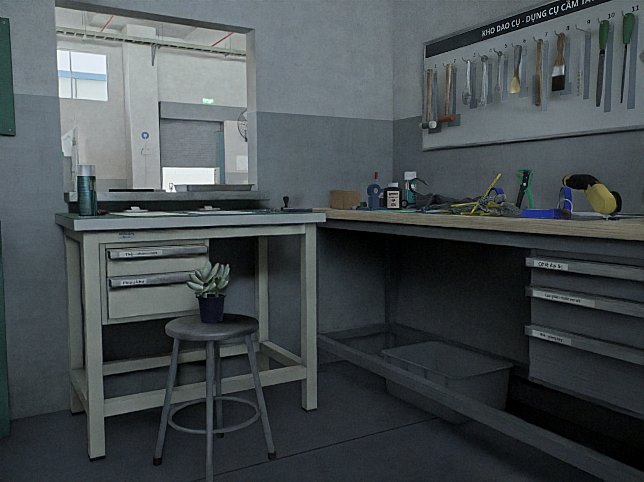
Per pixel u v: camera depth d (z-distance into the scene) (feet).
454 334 9.701
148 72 55.346
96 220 6.503
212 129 61.422
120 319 6.859
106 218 6.558
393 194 8.664
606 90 7.119
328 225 9.279
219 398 7.175
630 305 4.865
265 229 7.653
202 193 8.612
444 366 9.274
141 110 55.250
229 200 9.386
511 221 5.916
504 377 8.114
